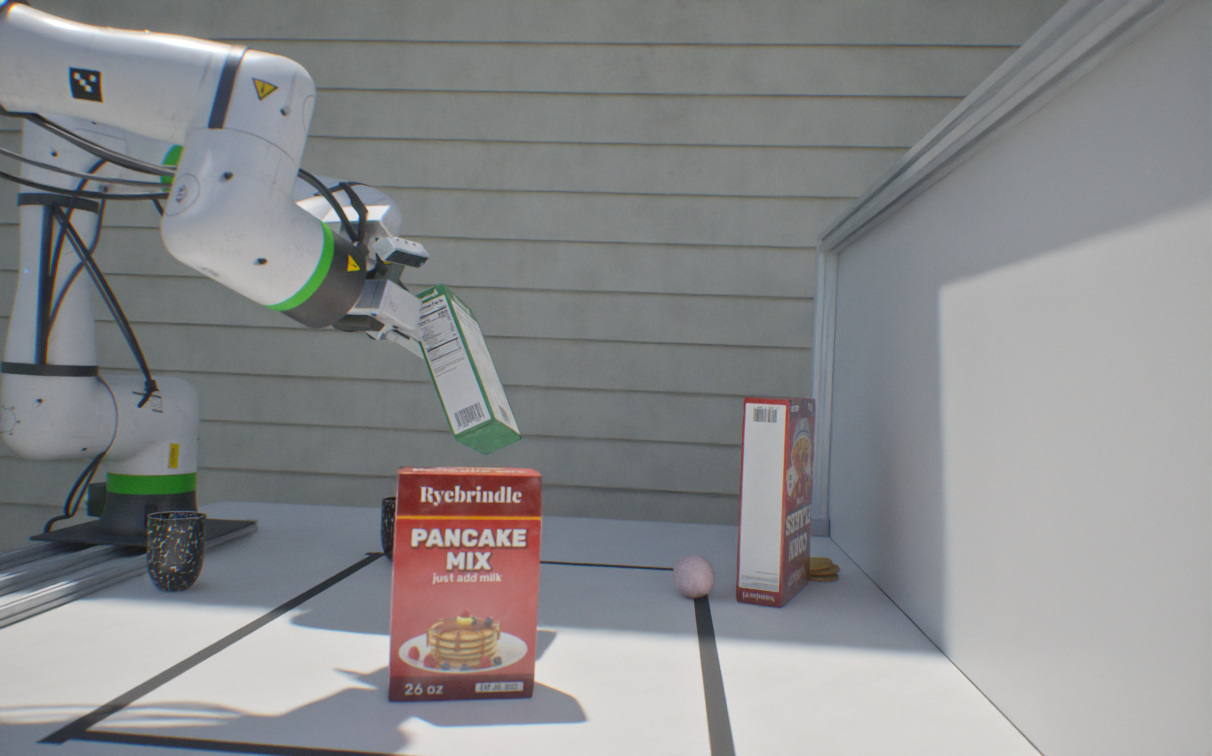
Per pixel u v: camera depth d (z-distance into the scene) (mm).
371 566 1552
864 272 1778
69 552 1568
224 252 910
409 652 940
